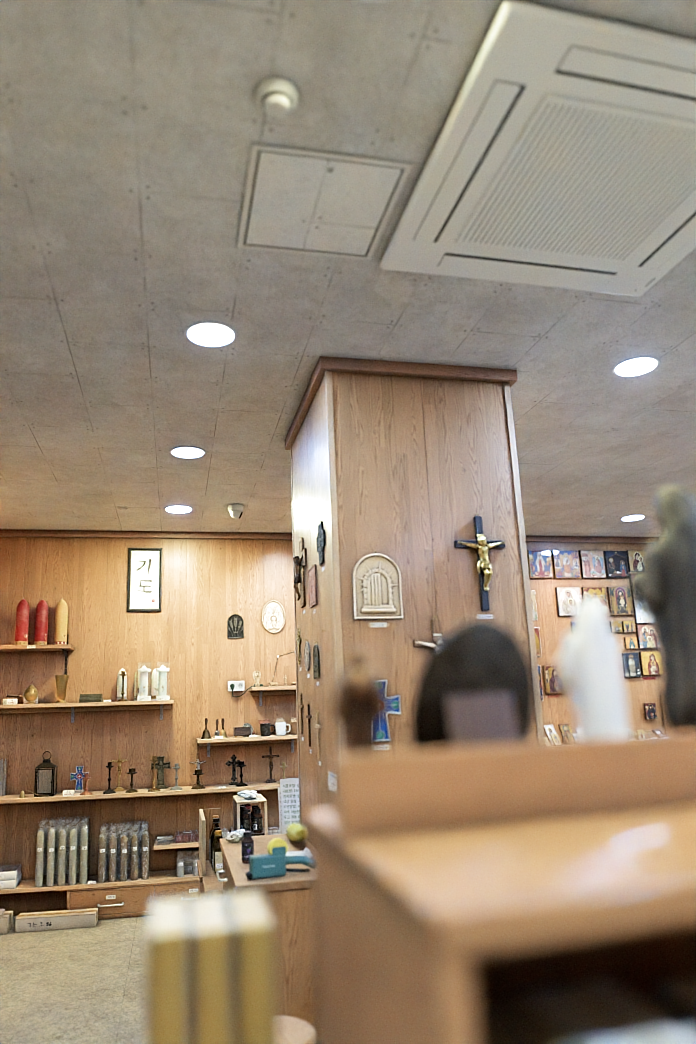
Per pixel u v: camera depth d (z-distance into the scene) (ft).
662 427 12.698
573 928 1.335
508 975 2.066
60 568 18.101
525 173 6.117
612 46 4.888
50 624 17.731
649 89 5.263
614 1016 1.617
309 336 9.051
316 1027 7.774
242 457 13.412
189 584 18.725
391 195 6.519
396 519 9.370
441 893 1.436
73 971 12.505
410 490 9.512
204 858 11.555
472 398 10.055
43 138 5.647
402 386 9.855
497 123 5.566
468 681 2.533
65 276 7.533
